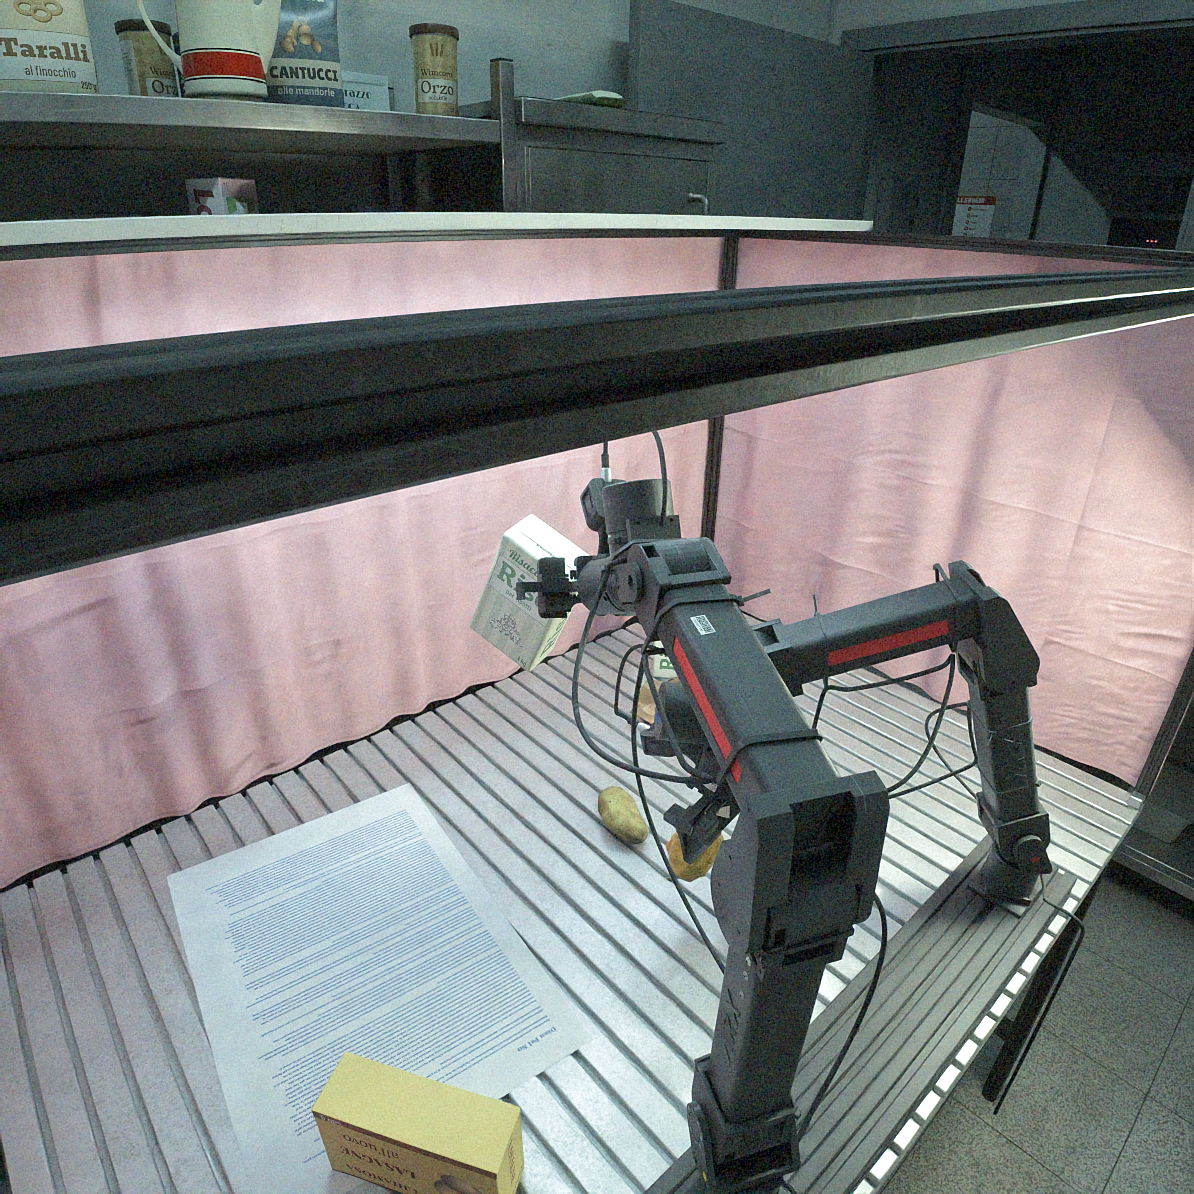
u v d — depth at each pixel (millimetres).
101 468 80
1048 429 1129
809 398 1435
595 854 1054
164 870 1009
